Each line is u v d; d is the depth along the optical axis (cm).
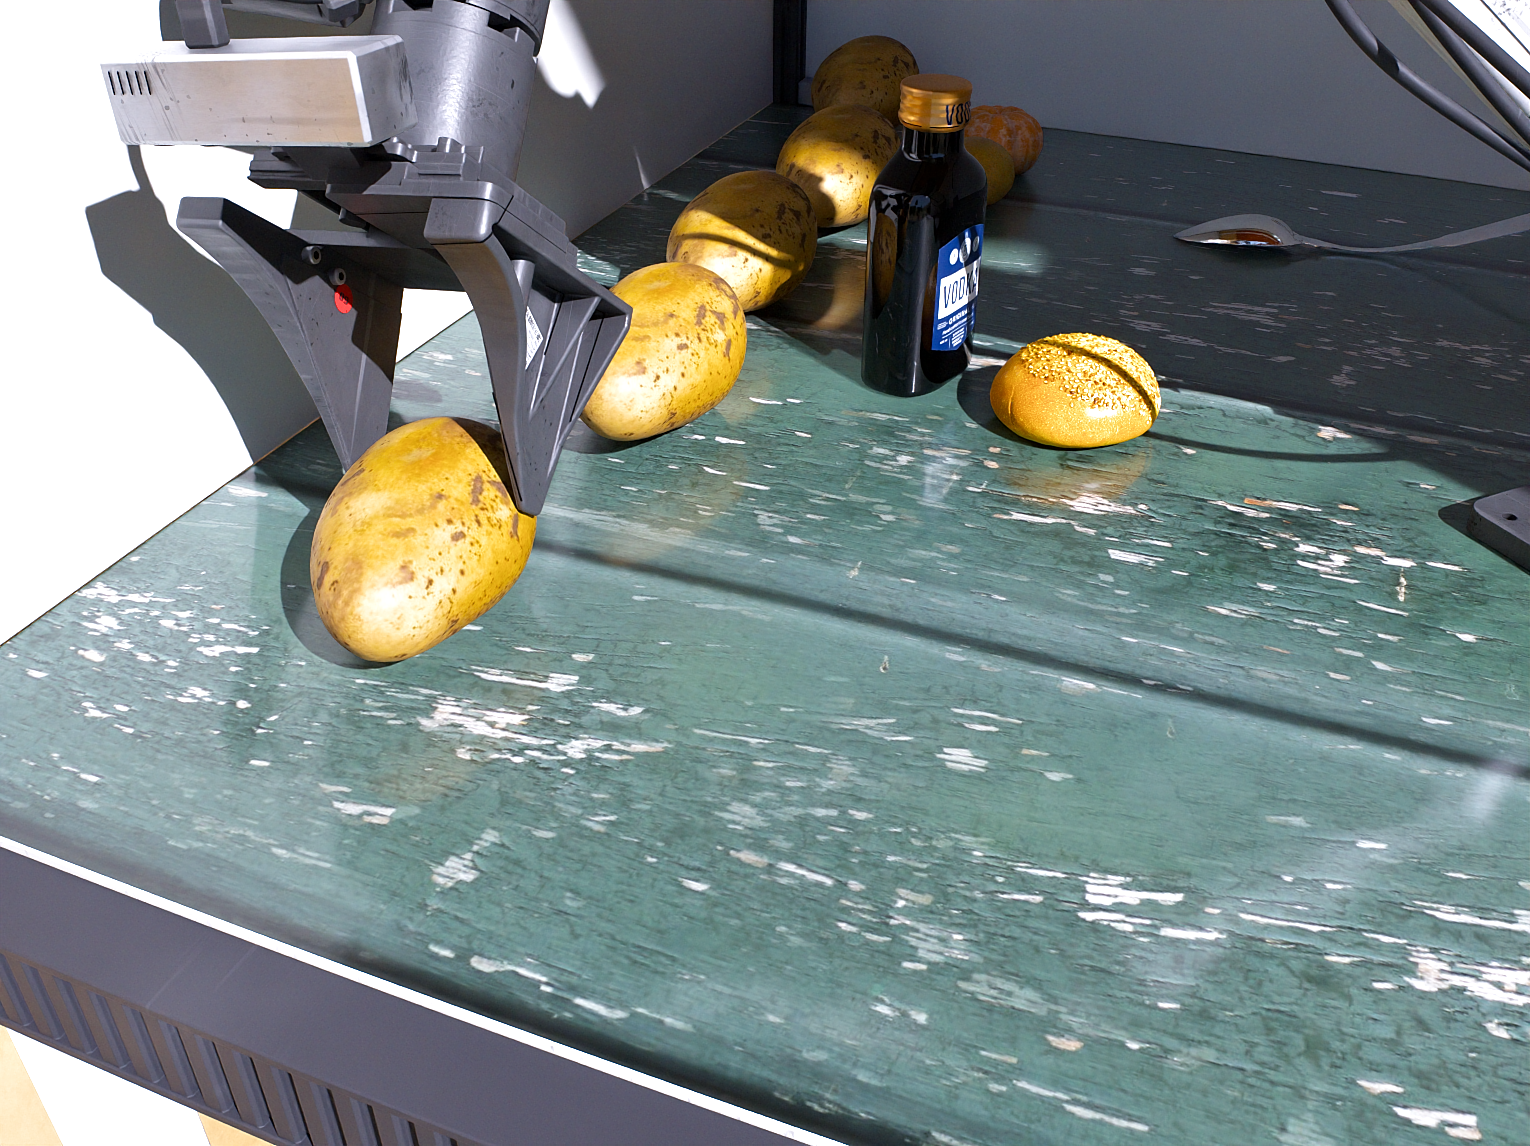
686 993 36.9
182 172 52.6
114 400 51.9
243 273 46.1
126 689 47.4
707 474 59.7
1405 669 48.7
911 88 59.5
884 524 56.5
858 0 102.9
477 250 41.0
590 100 81.0
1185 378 67.8
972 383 67.1
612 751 44.9
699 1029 36.0
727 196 70.6
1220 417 64.4
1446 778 44.0
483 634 50.1
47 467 49.6
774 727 46.0
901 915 39.2
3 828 41.7
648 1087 35.1
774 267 70.0
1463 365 69.4
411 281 51.7
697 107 95.0
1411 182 93.5
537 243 42.9
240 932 38.8
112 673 48.1
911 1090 34.5
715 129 98.6
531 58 46.9
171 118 38.9
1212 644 49.9
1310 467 60.6
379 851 41.1
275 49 37.2
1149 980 37.3
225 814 42.4
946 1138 33.3
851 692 47.5
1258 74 95.2
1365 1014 36.3
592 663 48.8
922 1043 35.6
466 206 40.4
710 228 69.0
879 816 42.5
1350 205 89.3
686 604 51.8
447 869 40.6
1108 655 49.3
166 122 39.1
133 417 53.0
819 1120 33.7
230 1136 104.6
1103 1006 36.6
